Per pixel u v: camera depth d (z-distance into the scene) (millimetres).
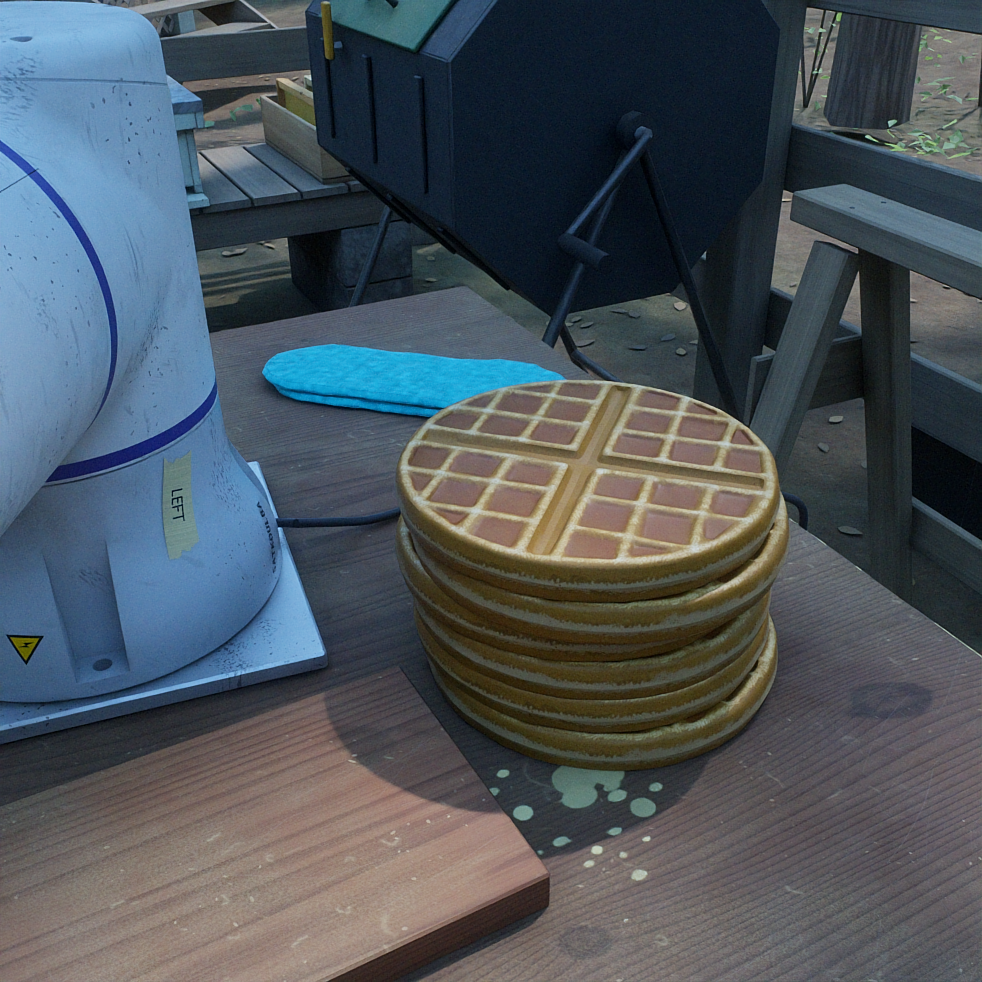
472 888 400
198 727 503
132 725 505
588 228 1587
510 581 431
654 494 467
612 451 499
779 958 395
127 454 478
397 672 506
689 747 474
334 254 2787
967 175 1661
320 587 597
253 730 474
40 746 494
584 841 442
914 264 1222
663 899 417
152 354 472
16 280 344
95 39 412
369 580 602
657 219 1636
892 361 1436
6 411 328
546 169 1510
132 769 455
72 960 377
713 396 2228
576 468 493
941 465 1881
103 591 500
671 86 1539
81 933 386
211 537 524
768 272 2104
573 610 428
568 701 462
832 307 1340
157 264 452
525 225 1537
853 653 542
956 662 535
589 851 438
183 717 509
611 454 496
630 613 427
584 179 1545
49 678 493
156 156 450
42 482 384
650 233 1642
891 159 1782
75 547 485
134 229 431
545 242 1565
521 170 1493
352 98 1730
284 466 715
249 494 562
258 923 389
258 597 554
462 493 470
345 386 789
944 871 427
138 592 497
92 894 400
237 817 431
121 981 369
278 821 429
